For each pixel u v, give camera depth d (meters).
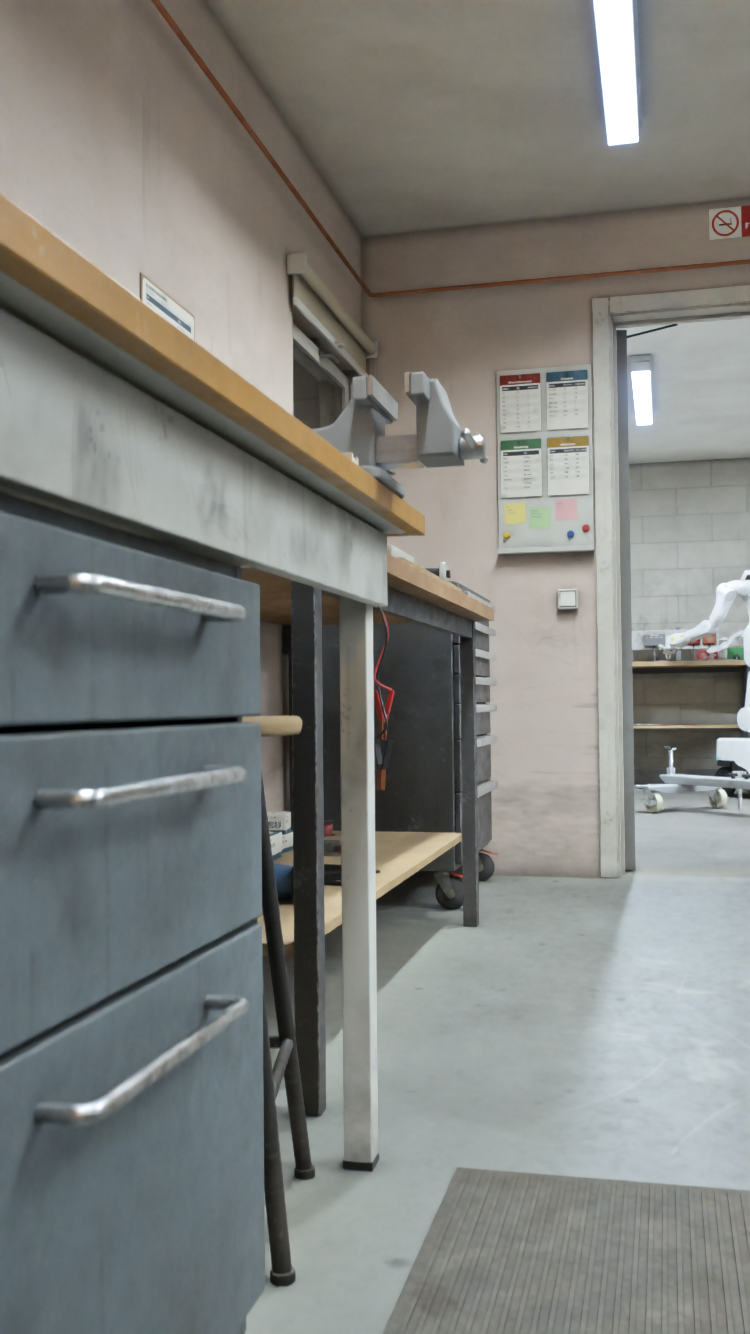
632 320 4.466
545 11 3.133
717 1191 1.561
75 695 0.799
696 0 3.090
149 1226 0.898
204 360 0.911
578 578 4.421
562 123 3.741
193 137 2.975
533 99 3.590
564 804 4.411
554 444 4.436
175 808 0.958
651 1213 1.496
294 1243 1.434
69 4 2.355
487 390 4.516
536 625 4.451
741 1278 1.326
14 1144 0.716
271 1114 1.358
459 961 2.983
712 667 8.920
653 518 9.108
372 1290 1.318
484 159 3.984
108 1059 0.837
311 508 1.344
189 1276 0.970
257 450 1.156
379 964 2.958
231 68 3.250
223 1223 1.045
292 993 2.671
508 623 4.475
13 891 0.719
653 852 5.075
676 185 4.201
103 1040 0.830
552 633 4.437
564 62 3.384
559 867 4.409
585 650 4.408
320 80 3.468
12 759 0.721
